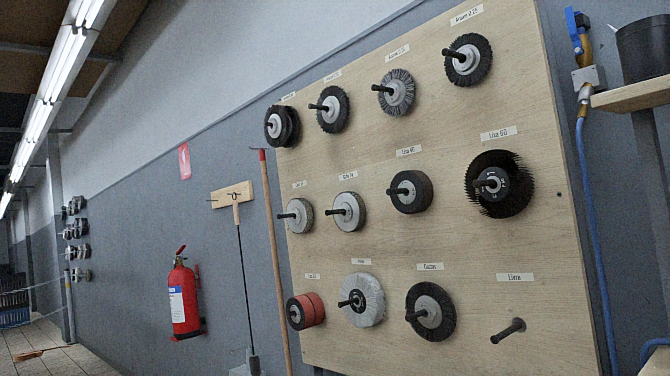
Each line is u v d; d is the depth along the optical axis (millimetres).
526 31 865
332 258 1371
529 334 895
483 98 946
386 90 1071
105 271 4149
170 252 2749
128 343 3663
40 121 4337
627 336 841
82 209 4834
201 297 2415
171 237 2720
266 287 1874
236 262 2072
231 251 2105
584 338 813
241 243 2023
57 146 5833
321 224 1403
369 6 1321
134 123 3180
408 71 1077
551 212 848
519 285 906
